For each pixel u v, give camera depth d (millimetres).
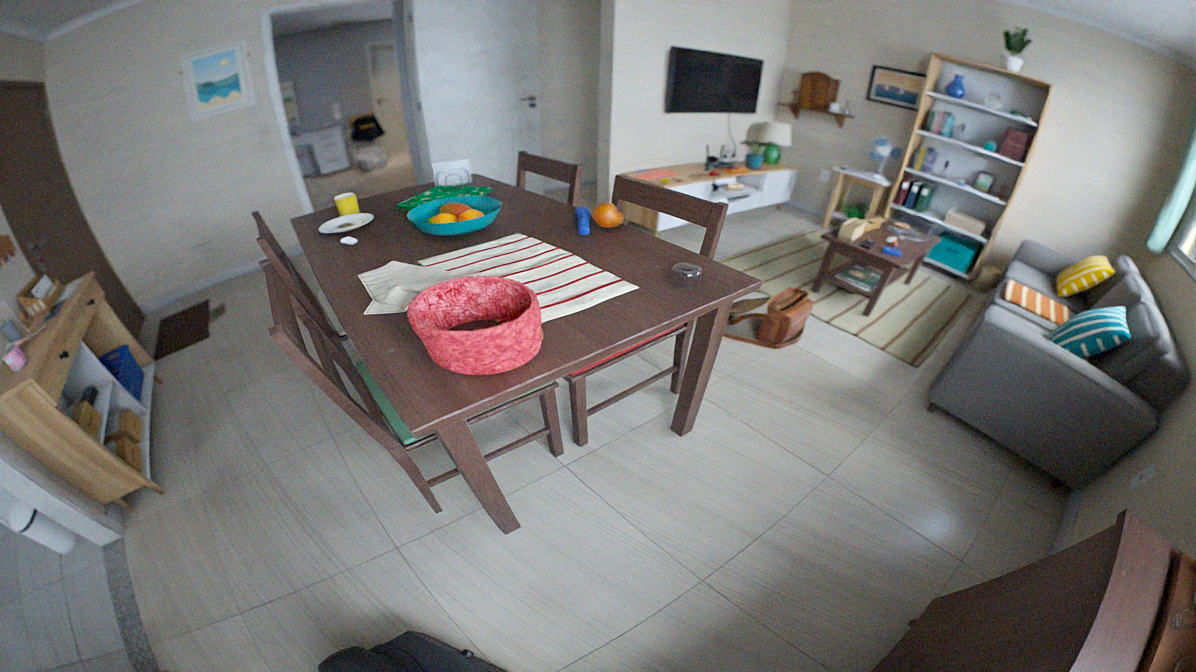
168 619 684
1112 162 1430
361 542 1089
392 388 679
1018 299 1636
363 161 4773
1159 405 808
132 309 1900
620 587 1034
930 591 943
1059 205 1903
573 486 1318
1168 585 230
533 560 1096
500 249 1110
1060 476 1116
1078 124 1474
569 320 848
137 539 889
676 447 1457
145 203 1704
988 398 1286
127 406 1166
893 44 2061
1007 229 2302
